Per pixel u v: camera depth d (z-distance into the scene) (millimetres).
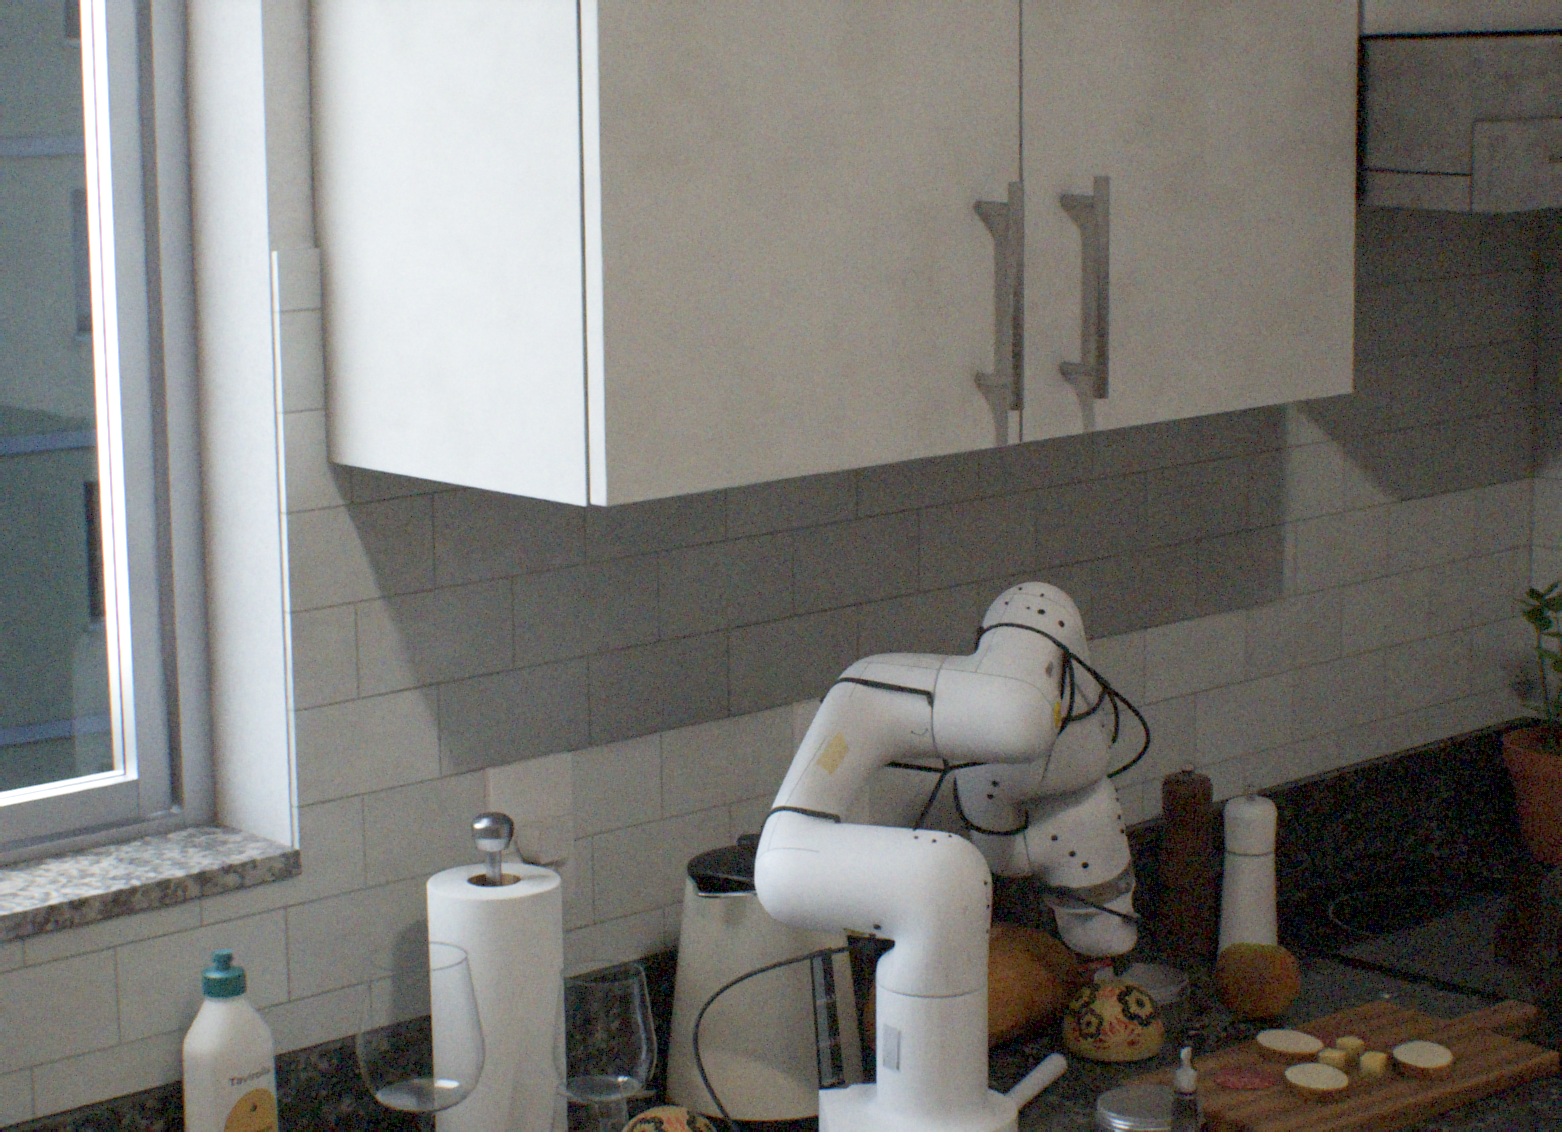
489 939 2458
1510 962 3036
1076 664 2582
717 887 2667
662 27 2232
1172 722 3192
